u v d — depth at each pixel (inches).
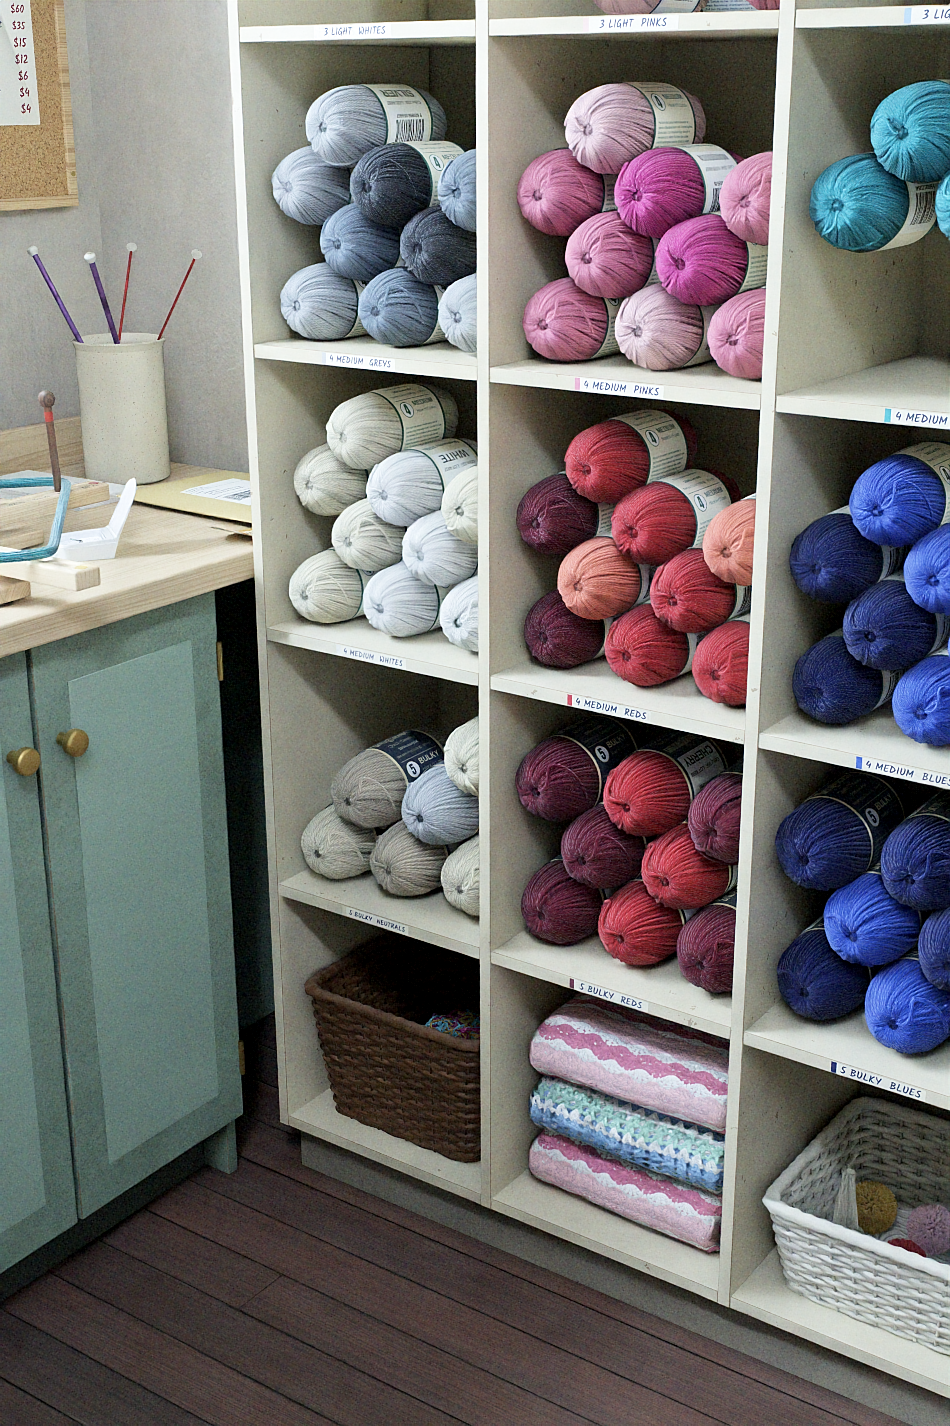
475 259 77.49
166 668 83.88
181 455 107.32
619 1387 80.55
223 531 89.62
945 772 67.53
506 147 72.52
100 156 104.48
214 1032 91.89
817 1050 74.68
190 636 84.91
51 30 99.85
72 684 79.13
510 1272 88.42
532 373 73.30
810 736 71.35
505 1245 89.87
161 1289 87.29
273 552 85.53
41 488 97.12
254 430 83.04
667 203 69.25
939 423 63.82
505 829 82.46
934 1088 71.80
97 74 102.85
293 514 86.22
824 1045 75.07
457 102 87.96
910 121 62.16
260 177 80.00
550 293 73.59
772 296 66.19
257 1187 95.40
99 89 103.08
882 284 73.45
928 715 68.33
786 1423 78.34
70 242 104.37
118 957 84.90
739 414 83.68
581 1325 84.62
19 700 76.83
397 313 78.04
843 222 64.45
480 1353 82.76
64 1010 82.67
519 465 77.70
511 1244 89.60
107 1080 85.88
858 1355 77.39
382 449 82.16
